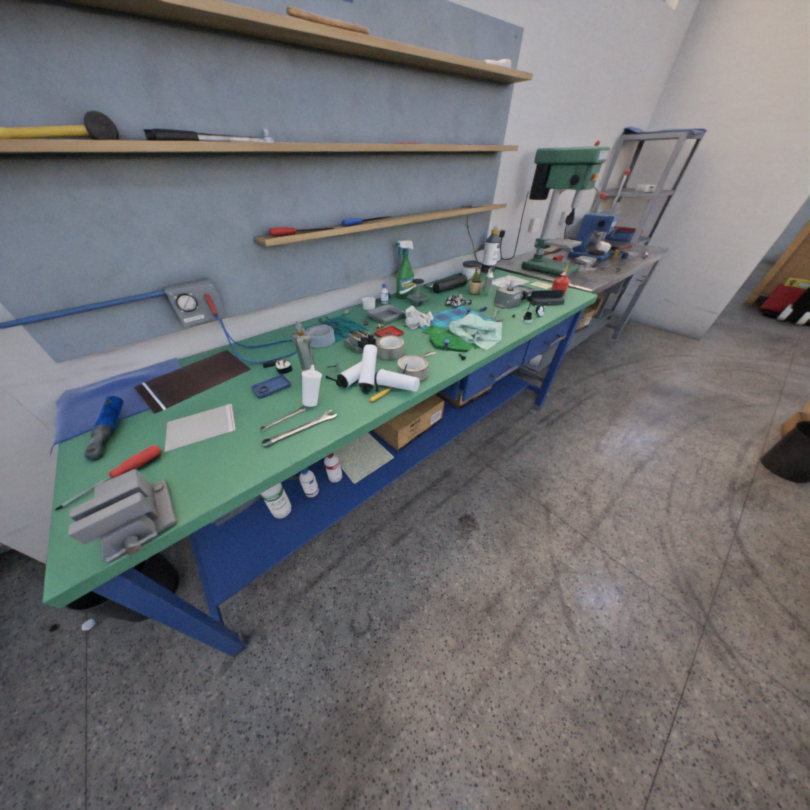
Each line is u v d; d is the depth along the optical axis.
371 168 1.163
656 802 0.807
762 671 1.007
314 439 0.765
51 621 1.147
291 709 0.953
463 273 1.736
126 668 1.037
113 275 0.851
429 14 1.025
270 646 1.078
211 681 1.008
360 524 1.433
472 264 1.697
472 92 1.272
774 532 1.373
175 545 1.367
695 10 2.071
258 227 1.020
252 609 1.168
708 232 2.455
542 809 0.801
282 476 0.704
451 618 1.135
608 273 1.798
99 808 0.812
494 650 1.060
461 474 1.650
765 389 2.199
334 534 1.396
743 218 2.287
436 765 0.861
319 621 1.134
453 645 1.072
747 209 2.255
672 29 2.018
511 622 1.123
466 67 1.099
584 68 1.679
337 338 1.194
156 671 1.029
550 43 1.450
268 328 1.267
